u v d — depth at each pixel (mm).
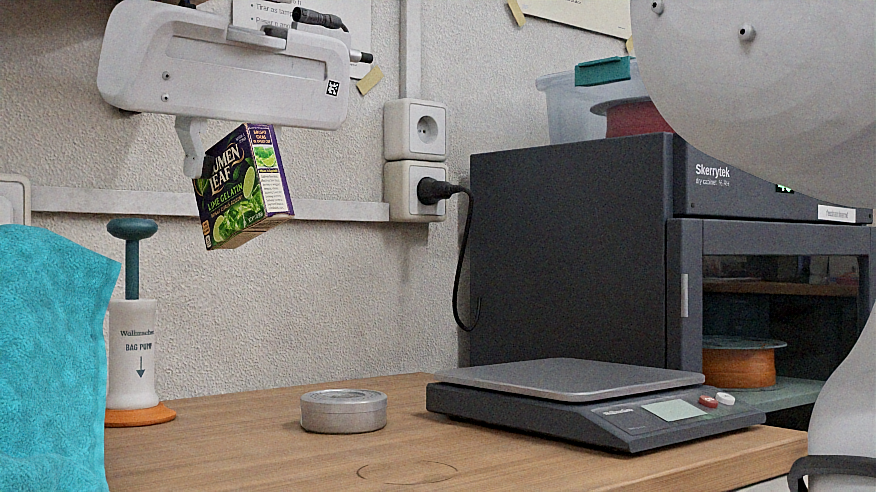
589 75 1256
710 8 202
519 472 681
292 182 1173
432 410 900
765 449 781
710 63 207
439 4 1340
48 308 582
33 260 581
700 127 221
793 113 198
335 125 745
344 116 749
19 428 535
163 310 1058
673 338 1076
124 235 879
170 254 1064
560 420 774
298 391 1078
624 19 1616
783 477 811
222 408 960
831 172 211
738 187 1161
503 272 1288
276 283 1157
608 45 1600
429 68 1327
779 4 190
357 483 648
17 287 567
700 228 1094
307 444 780
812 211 1288
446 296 1348
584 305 1177
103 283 621
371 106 1257
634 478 665
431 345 1329
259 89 682
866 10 182
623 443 725
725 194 1141
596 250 1163
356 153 1240
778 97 198
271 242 1153
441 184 1227
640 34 232
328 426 820
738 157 218
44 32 972
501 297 1291
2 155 945
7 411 528
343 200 1226
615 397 821
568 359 1016
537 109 1479
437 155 1277
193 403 993
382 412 844
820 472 265
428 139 1287
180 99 637
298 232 1179
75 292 607
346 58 734
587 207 1174
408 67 1280
